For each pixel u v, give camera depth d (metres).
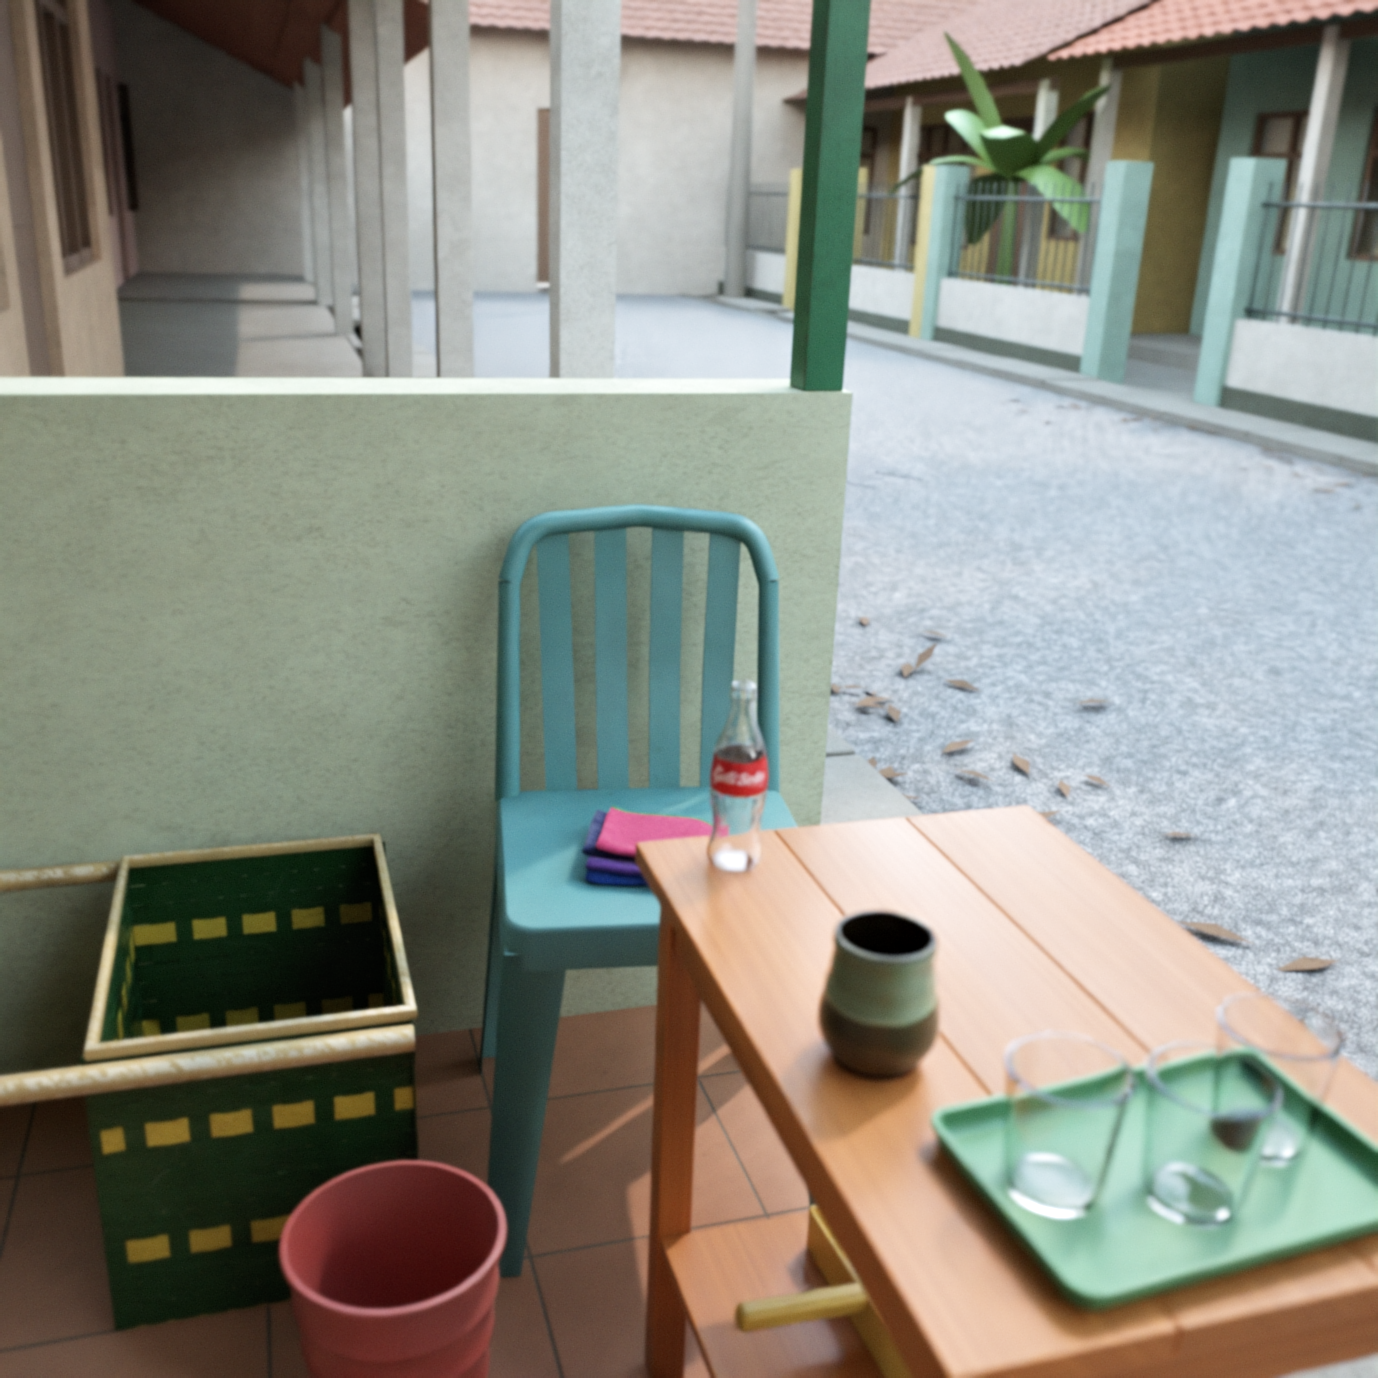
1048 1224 0.838
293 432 1.751
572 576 1.920
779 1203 1.770
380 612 1.860
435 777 1.961
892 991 0.943
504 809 1.813
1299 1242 0.810
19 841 1.825
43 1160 1.796
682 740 2.053
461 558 1.867
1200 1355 0.822
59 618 1.746
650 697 1.886
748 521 1.842
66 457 1.686
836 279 1.896
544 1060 1.566
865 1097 0.956
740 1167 1.833
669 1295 1.450
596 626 1.860
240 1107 1.481
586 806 1.832
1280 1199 0.868
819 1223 1.378
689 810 1.832
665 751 1.895
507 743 1.835
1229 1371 0.835
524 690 1.956
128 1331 1.535
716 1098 1.972
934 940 0.962
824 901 1.223
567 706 1.866
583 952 1.536
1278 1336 0.837
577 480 1.877
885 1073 0.967
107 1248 1.492
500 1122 1.578
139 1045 1.419
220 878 1.853
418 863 1.998
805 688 2.083
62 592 1.736
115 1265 1.501
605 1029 2.126
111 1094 1.433
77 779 1.819
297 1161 1.521
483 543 1.869
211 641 1.809
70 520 1.711
